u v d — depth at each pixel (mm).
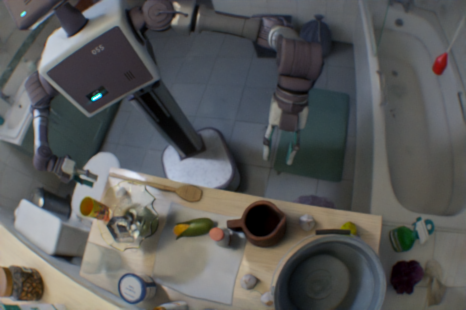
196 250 831
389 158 1461
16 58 1432
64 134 1681
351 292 636
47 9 409
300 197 1608
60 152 1674
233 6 2070
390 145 1491
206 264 806
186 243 848
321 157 1691
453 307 681
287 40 395
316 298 685
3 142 1472
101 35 542
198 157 1604
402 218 935
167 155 1659
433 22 1306
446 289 728
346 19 1816
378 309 450
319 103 1854
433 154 1345
